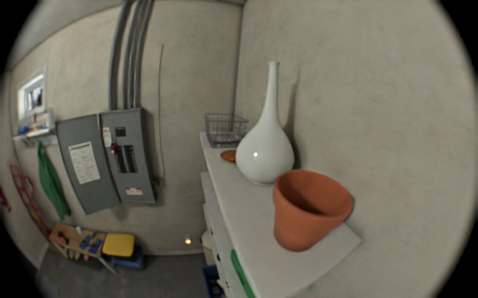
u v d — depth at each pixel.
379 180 0.190
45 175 0.457
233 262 0.406
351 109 0.253
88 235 0.814
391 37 0.107
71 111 0.587
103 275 0.690
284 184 0.262
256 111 0.727
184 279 1.120
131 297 0.635
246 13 0.744
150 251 1.296
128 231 1.112
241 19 0.835
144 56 0.726
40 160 0.401
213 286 1.099
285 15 0.399
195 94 0.953
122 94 0.731
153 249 1.305
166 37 0.729
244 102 0.880
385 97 0.167
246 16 0.750
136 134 0.828
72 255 0.577
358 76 0.218
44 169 0.449
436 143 0.069
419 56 0.065
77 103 0.600
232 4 0.760
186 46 0.805
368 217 0.200
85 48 0.470
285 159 0.360
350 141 0.264
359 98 0.228
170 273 1.148
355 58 0.212
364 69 0.199
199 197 1.252
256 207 0.330
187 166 1.115
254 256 0.201
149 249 1.286
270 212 0.314
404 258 0.079
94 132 0.654
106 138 0.739
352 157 0.259
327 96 0.317
